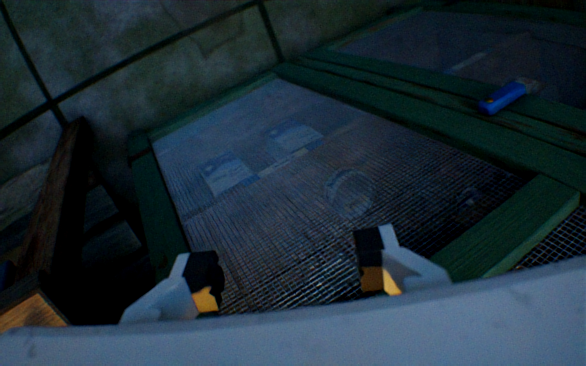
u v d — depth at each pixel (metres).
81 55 0.952
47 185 0.619
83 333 0.107
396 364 0.083
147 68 1.041
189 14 1.034
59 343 0.104
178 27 1.035
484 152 0.453
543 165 0.388
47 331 0.110
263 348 0.094
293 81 0.910
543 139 0.425
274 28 1.149
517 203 0.362
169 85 1.084
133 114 1.070
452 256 0.340
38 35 0.884
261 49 1.158
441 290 0.101
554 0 0.955
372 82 0.722
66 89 0.966
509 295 0.093
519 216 0.348
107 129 1.053
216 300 0.147
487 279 0.101
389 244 0.137
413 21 1.040
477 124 0.494
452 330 0.088
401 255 0.130
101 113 1.030
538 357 0.076
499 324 0.086
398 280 0.132
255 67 1.170
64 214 0.517
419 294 0.102
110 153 1.079
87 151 0.864
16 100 0.915
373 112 0.651
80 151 0.795
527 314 0.087
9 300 0.280
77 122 0.952
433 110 0.562
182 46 1.060
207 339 0.100
